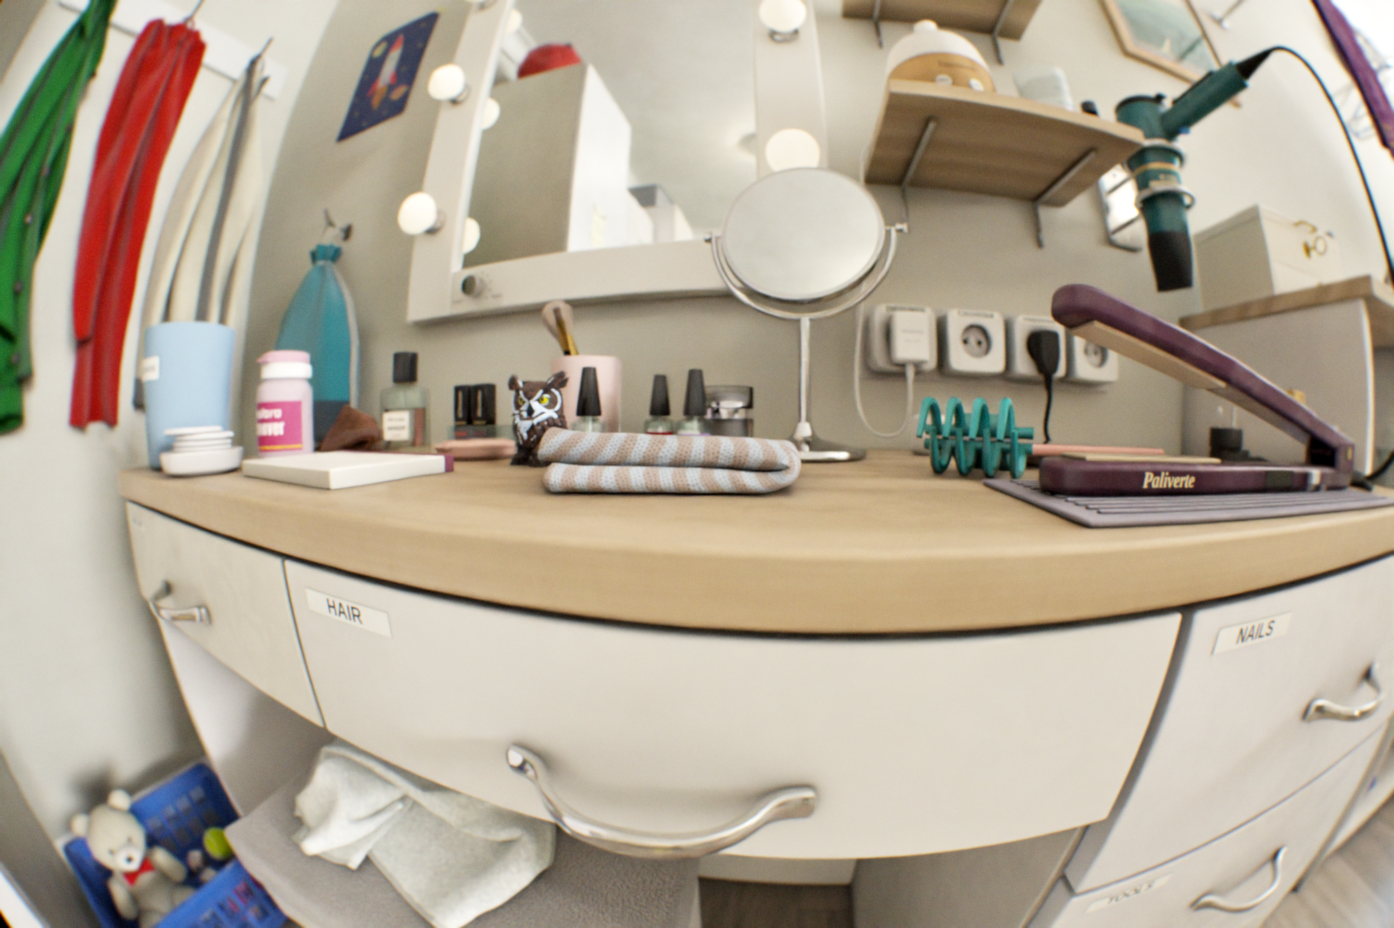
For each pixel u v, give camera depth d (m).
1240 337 0.351
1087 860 0.129
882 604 0.127
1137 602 0.114
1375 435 0.234
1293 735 0.099
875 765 0.134
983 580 0.122
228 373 0.312
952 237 0.528
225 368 0.304
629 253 0.552
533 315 0.615
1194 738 0.113
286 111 0.669
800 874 0.619
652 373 0.597
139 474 0.213
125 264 0.352
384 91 0.632
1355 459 0.178
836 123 0.534
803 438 0.413
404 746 0.165
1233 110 0.390
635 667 0.142
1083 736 0.122
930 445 0.287
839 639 0.135
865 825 0.136
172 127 0.347
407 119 0.628
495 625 0.149
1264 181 0.397
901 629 0.127
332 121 0.659
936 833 0.133
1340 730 0.087
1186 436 0.477
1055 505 0.164
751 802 0.141
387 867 0.218
